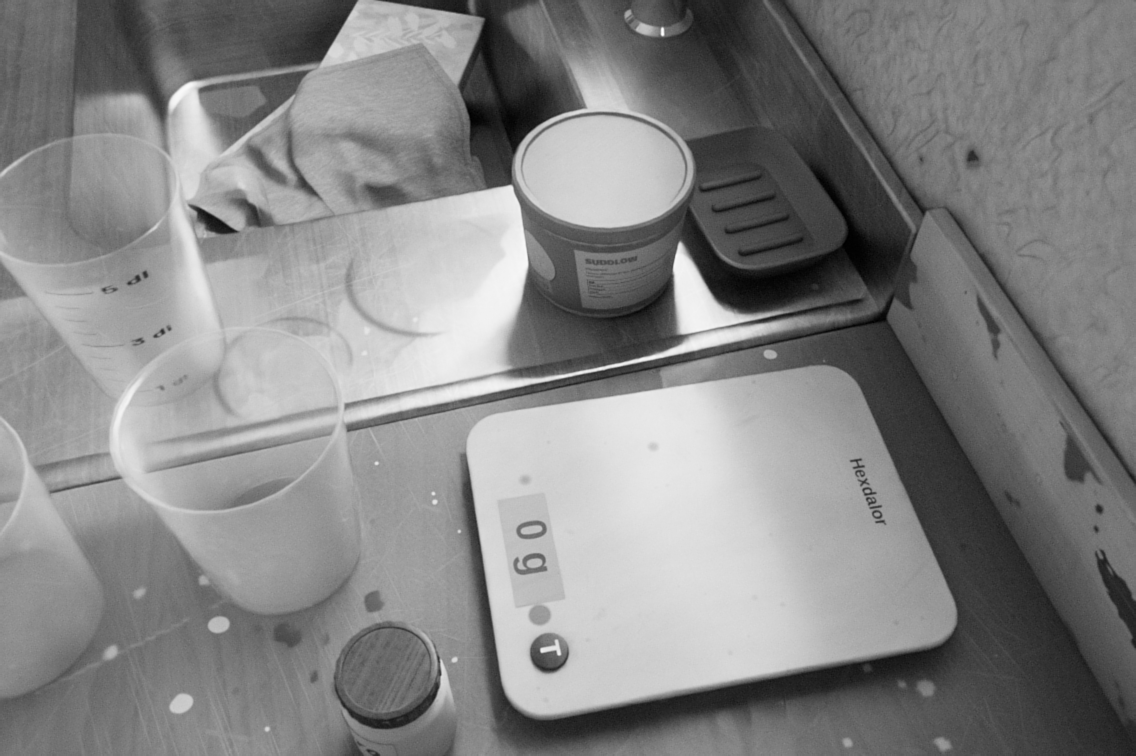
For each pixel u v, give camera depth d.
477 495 0.532
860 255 0.642
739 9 0.751
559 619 0.491
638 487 0.535
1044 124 0.471
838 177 0.650
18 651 0.499
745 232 0.665
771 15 0.699
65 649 0.500
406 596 0.517
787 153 0.691
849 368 0.605
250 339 0.618
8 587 0.519
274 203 0.897
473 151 1.009
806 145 0.687
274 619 0.510
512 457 0.546
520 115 0.974
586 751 0.472
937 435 0.577
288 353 0.612
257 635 0.505
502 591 0.500
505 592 0.499
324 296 0.639
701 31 0.804
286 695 0.487
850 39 0.632
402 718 0.412
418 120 0.915
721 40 0.795
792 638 0.486
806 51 0.670
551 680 0.473
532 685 0.472
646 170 0.590
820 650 0.483
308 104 0.917
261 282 0.645
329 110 0.915
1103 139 0.436
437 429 0.578
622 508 0.527
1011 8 0.478
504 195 0.693
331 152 0.911
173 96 1.053
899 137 0.599
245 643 0.502
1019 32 0.475
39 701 0.485
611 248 0.573
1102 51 0.426
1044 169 0.478
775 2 0.702
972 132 0.528
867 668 0.496
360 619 0.510
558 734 0.477
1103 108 0.433
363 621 0.509
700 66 0.778
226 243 0.665
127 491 0.553
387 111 0.923
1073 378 0.488
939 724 0.480
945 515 0.547
